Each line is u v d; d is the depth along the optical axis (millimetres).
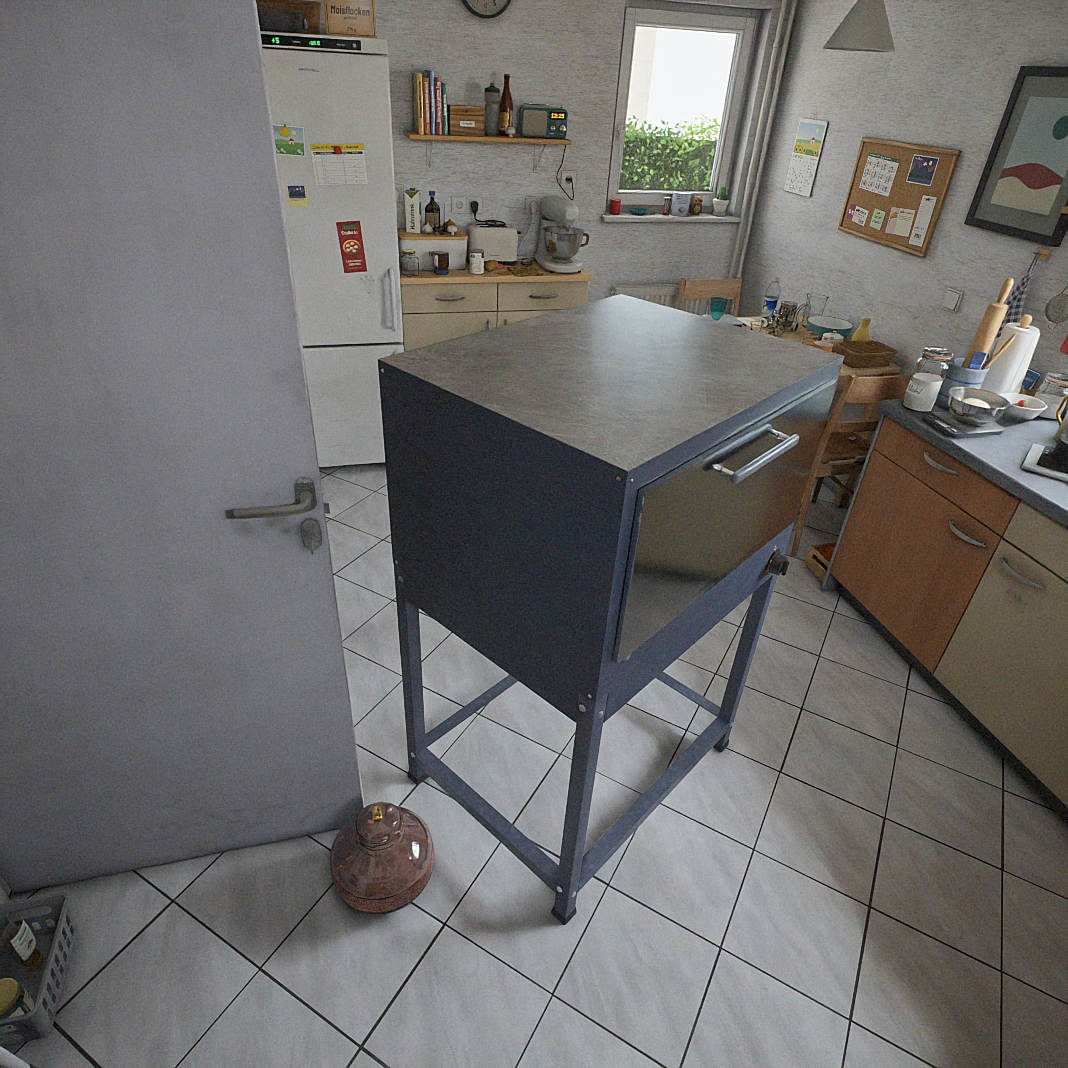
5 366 1105
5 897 1705
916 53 2926
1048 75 2390
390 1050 1519
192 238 1077
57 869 1739
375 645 2565
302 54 2636
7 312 1066
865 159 3244
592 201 3860
